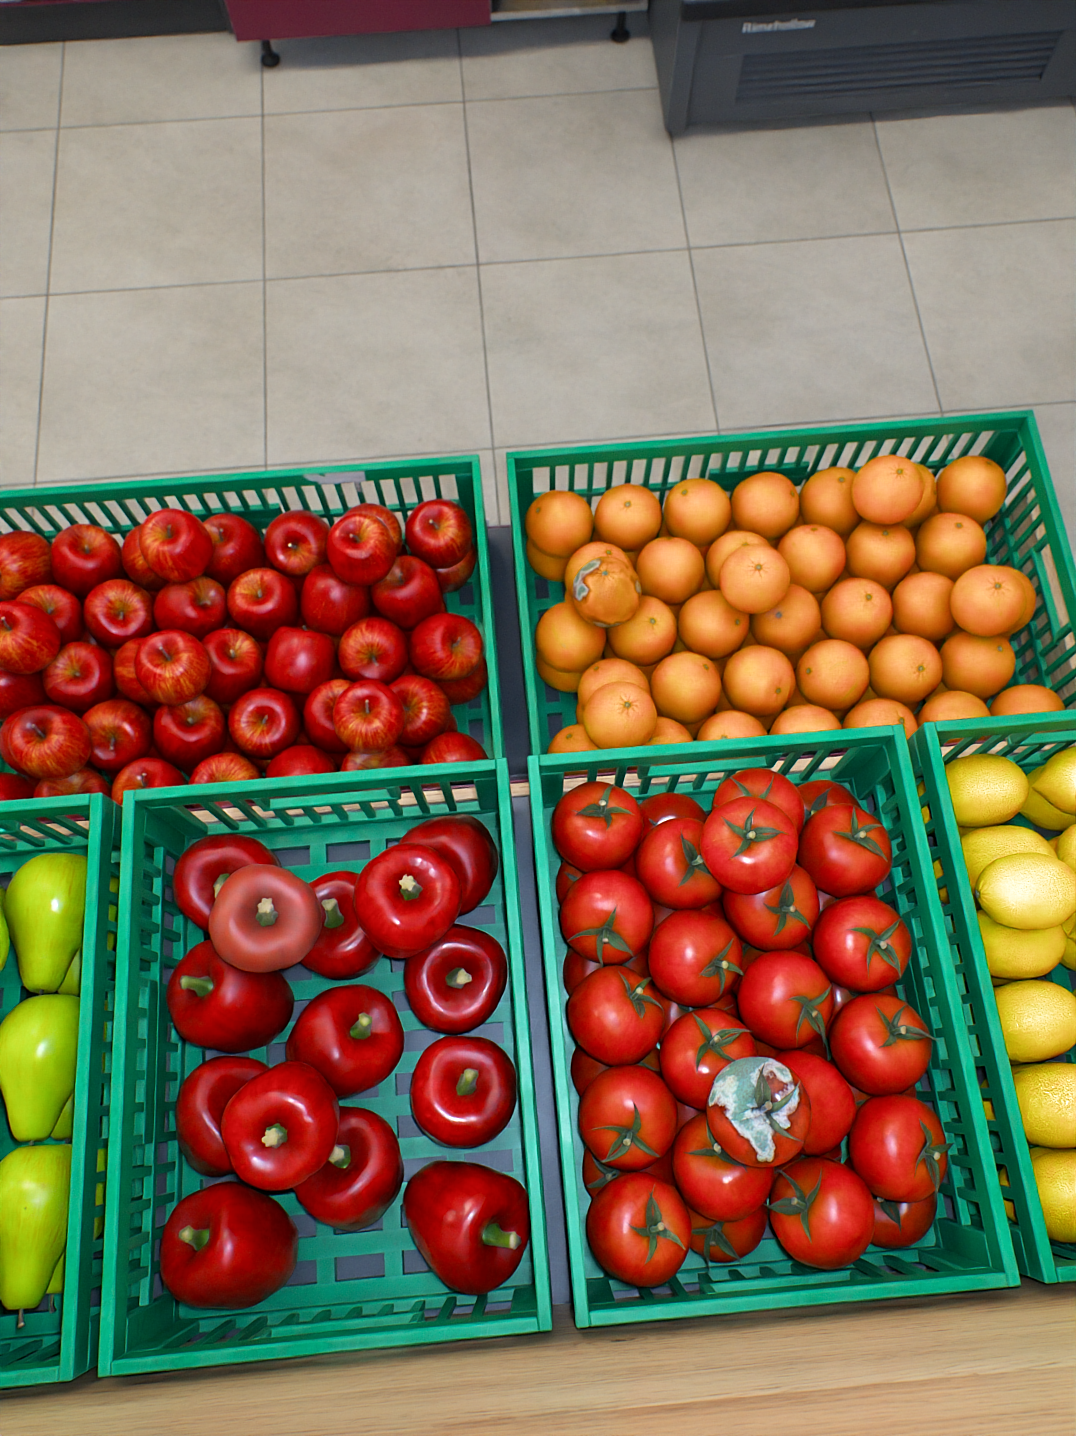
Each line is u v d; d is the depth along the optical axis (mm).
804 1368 614
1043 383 2206
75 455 2161
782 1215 779
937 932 811
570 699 1317
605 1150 787
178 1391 699
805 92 2337
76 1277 739
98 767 1176
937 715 1168
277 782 851
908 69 2306
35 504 1228
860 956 821
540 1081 920
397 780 860
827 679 1179
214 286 2293
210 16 2481
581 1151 892
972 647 1187
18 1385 719
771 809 805
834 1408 537
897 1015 812
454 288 2289
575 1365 667
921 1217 814
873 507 1202
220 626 1235
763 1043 860
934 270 2298
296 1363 745
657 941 833
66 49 2509
